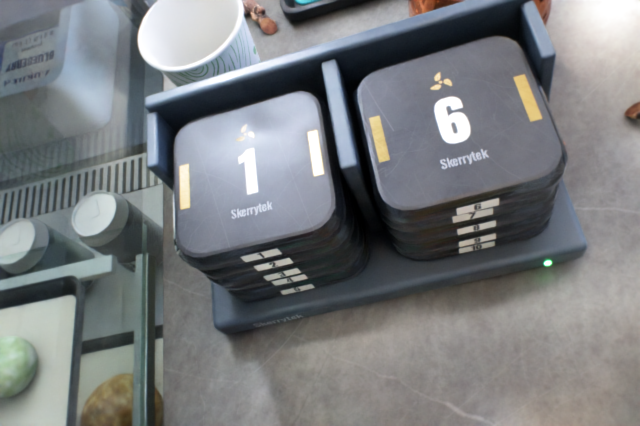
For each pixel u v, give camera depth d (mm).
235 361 419
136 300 489
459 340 384
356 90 386
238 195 343
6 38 1253
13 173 1129
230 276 355
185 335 438
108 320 729
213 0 443
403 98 340
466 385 372
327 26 526
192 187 354
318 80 372
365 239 400
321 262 367
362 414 381
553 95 439
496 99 324
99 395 628
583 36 453
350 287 391
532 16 329
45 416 453
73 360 451
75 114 1062
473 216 328
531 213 344
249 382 410
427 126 328
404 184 317
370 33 349
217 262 348
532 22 328
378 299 396
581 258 385
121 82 1154
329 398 391
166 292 457
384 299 398
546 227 373
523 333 375
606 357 357
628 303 366
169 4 439
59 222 815
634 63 432
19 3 748
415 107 336
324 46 354
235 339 426
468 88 332
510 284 390
